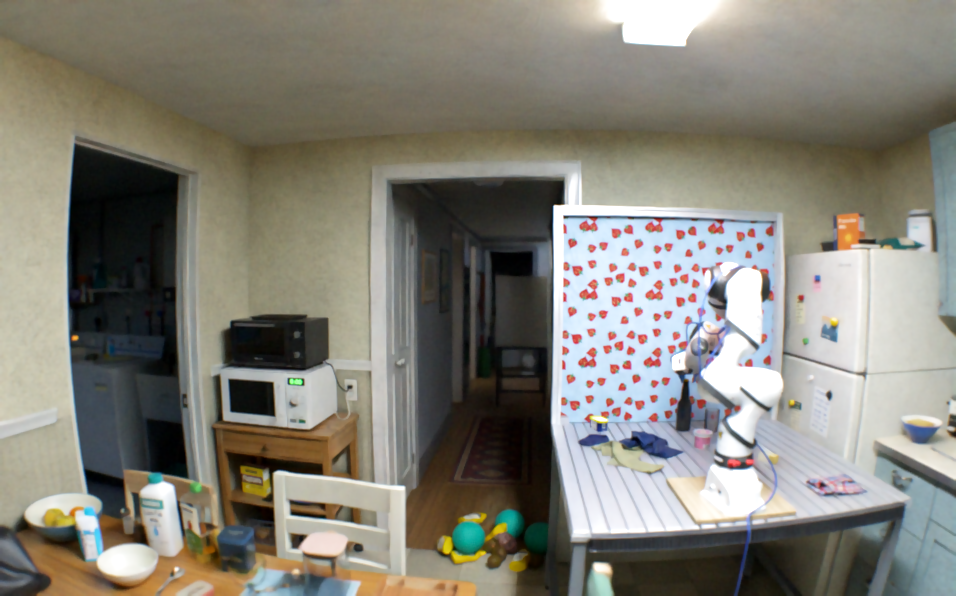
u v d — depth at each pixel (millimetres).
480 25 1404
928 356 1545
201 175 2235
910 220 1760
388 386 2673
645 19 1188
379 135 2593
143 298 3824
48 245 1345
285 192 2673
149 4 1095
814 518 1134
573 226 2247
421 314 3901
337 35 1442
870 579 1439
